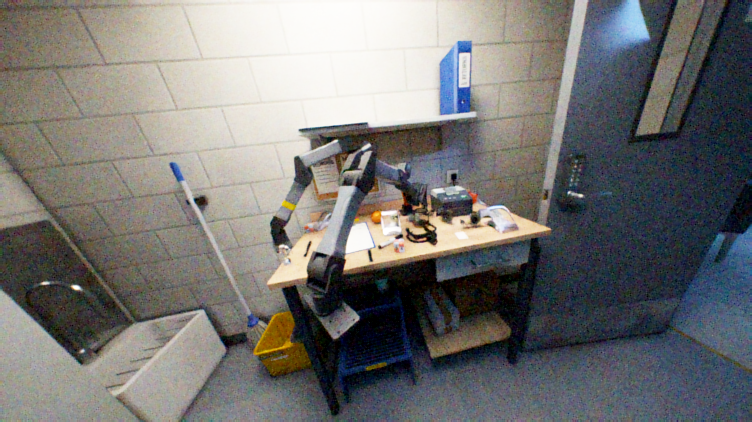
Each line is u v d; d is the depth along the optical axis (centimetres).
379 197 118.7
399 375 105.5
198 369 110.5
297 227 116.2
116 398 73.7
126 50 79.2
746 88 66.7
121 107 84.7
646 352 102.3
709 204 82.3
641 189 77.9
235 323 130.9
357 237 85.0
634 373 94.3
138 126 87.9
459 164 120.5
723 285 136.2
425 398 94.5
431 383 100.2
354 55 92.9
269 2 81.7
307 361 112.2
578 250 86.7
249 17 82.2
